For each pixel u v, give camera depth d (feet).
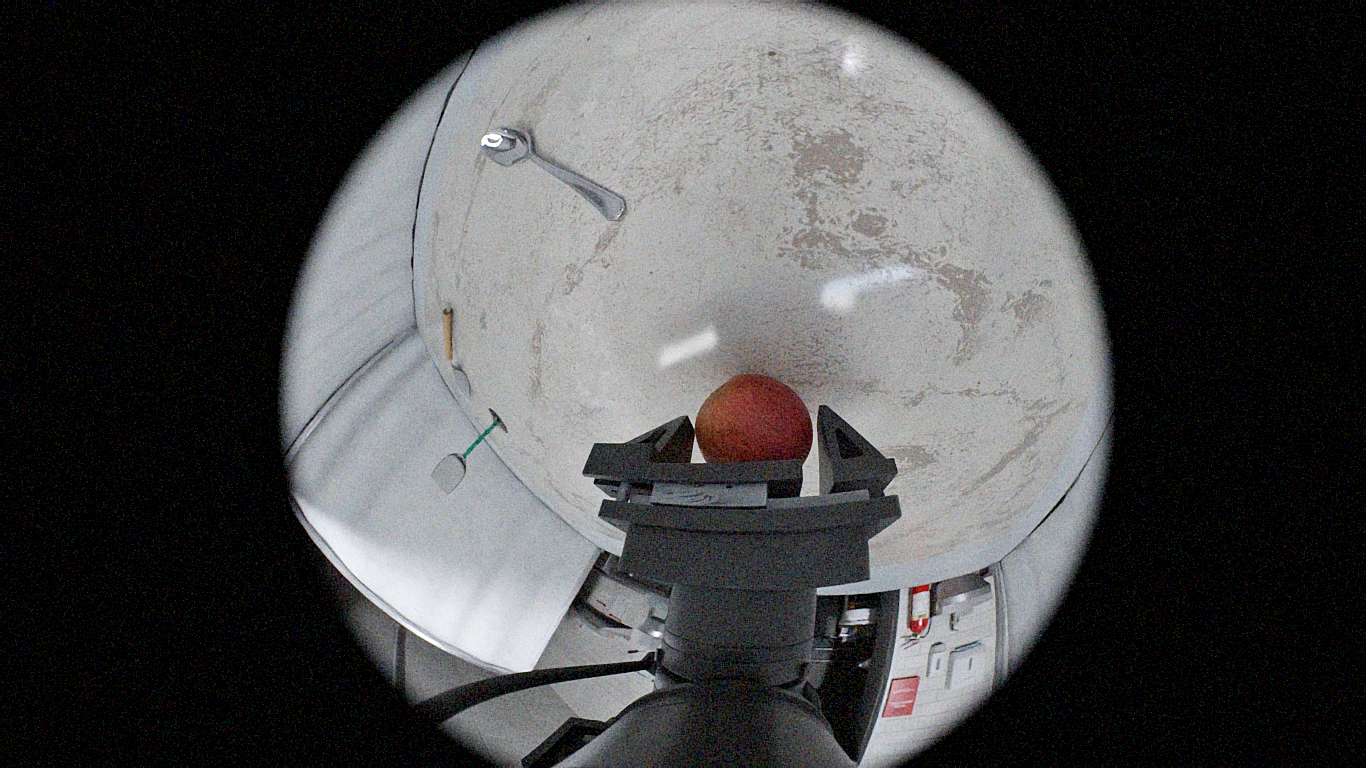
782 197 0.295
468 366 1.182
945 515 0.545
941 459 0.445
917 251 0.247
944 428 0.399
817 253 0.336
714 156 0.278
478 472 2.186
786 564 0.187
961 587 1.797
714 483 0.265
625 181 0.344
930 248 0.230
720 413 0.403
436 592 1.055
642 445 0.322
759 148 0.246
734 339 0.498
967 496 0.457
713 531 0.225
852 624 5.089
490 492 2.251
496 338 0.828
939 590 2.263
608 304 0.546
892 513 0.171
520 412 1.154
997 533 0.453
